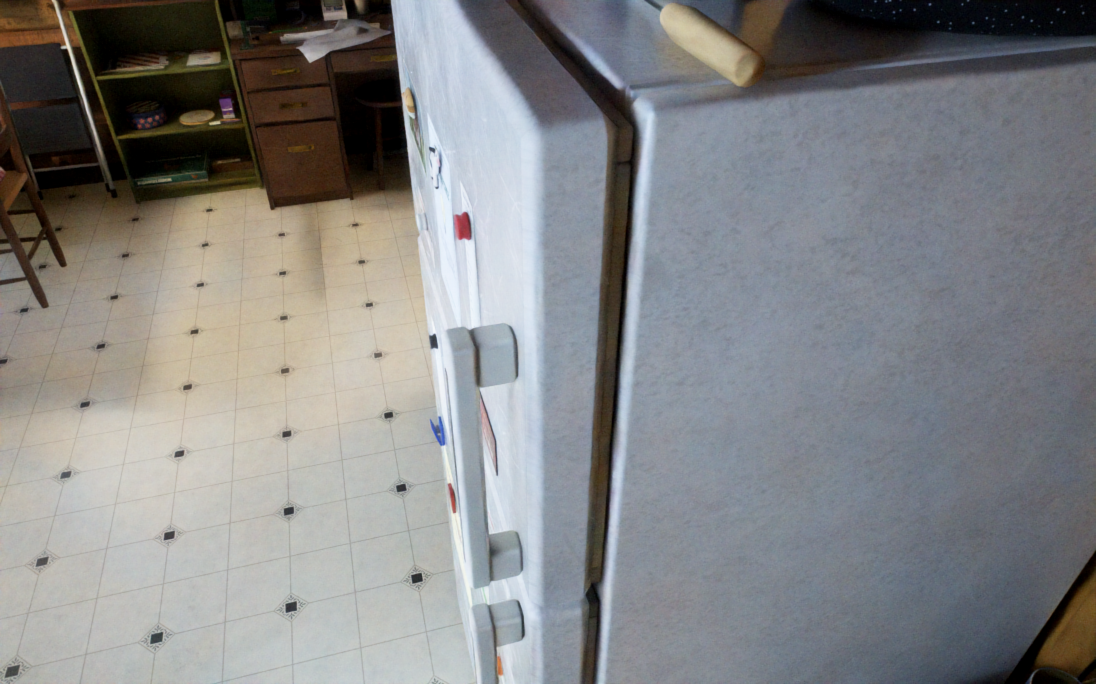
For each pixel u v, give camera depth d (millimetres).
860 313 601
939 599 936
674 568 743
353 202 3871
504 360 573
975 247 591
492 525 924
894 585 884
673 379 589
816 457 697
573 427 591
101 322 3095
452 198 793
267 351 2947
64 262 3406
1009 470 801
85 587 2141
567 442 599
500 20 598
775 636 880
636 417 603
